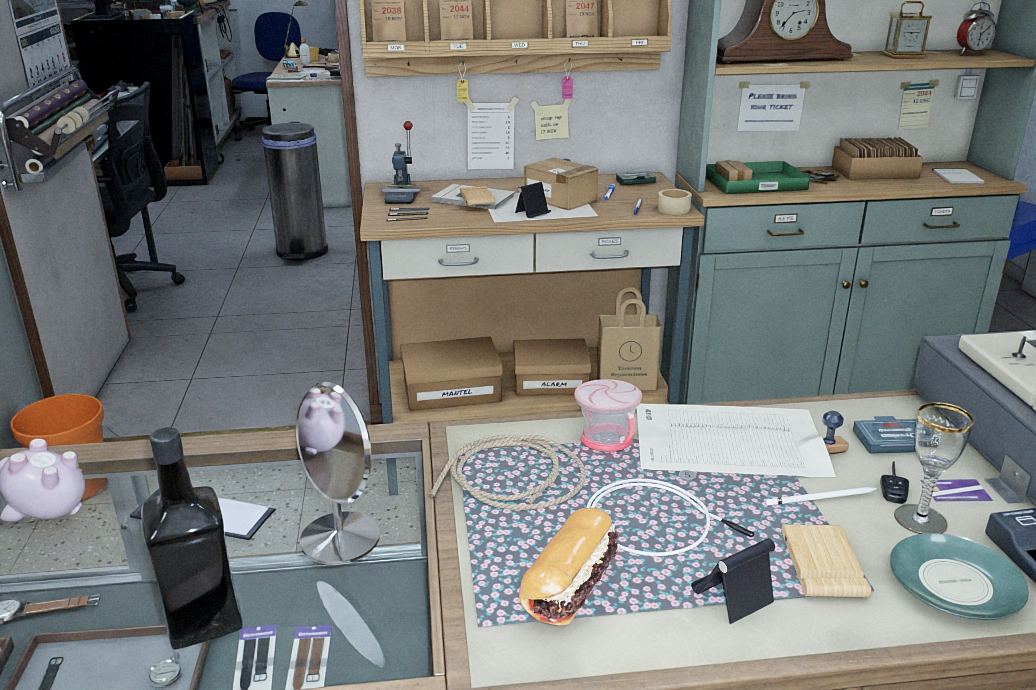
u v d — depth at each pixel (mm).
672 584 1168
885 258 2885
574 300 3137
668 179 3016
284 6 7307
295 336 3937
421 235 2494
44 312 3037
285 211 4643
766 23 2638
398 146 2688
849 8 2822
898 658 1060
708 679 1033
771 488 1355
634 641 1083
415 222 2533
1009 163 2875
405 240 2516
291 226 4676
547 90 2838
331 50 6036
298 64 5736
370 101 2787
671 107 2910
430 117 2830
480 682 1028
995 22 2898
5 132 2721
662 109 2909
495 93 2822
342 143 5405
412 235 2491
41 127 2855
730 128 2946
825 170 2993
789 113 2946
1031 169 4327
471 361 2851
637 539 1249
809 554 1193
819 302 2932
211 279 4525
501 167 2924
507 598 1145
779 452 1442
